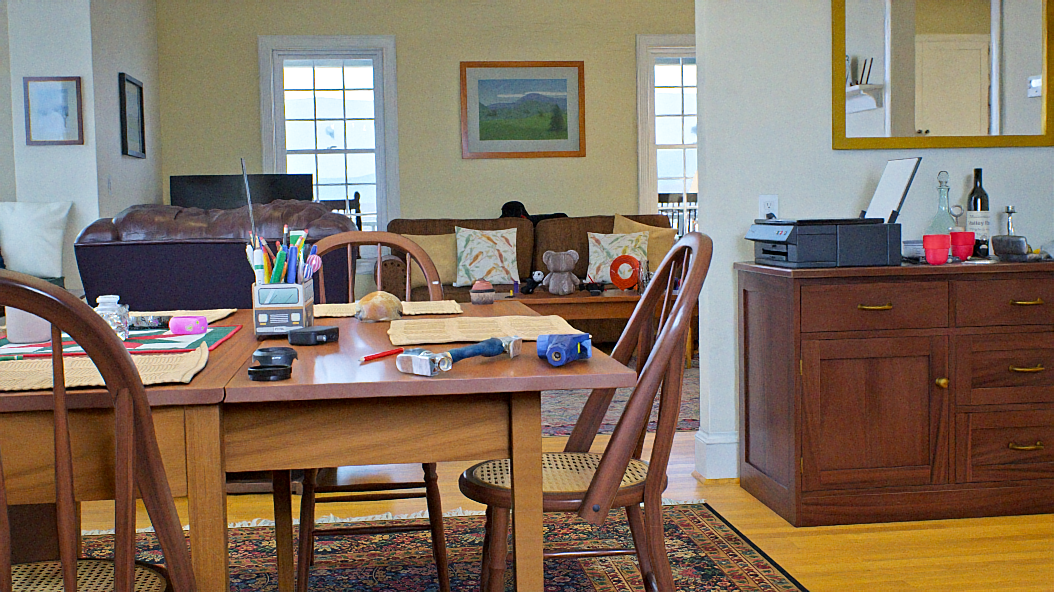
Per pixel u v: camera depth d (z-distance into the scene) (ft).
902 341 12.312
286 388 5.607
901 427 12.394
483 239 27.802
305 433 6.248
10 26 21.596
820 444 12.297
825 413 12.283
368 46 29.220
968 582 10.417
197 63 28.783
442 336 7.531
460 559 11.359
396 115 29.378
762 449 13.362
